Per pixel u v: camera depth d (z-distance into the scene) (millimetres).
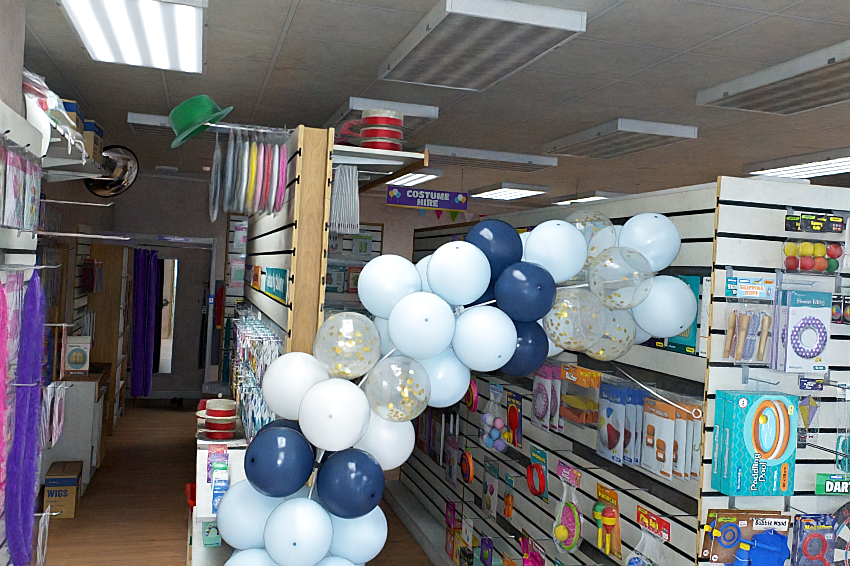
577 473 3212
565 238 2510
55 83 5336
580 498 3562
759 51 3696
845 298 2501
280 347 3105
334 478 2252
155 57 4157
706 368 2483
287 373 2389
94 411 6520
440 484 5531
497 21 3229
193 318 10522
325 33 3792
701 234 2812
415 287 2483
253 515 2322
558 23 3249
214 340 10587
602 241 2849
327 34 3806
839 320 2519
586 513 3503
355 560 2369
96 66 4770
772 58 3796
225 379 7249
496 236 2552
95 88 5410
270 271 3656
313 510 2248
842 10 3121
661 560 2942
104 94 5594
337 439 2241
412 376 2473
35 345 2245
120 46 3985
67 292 6941
